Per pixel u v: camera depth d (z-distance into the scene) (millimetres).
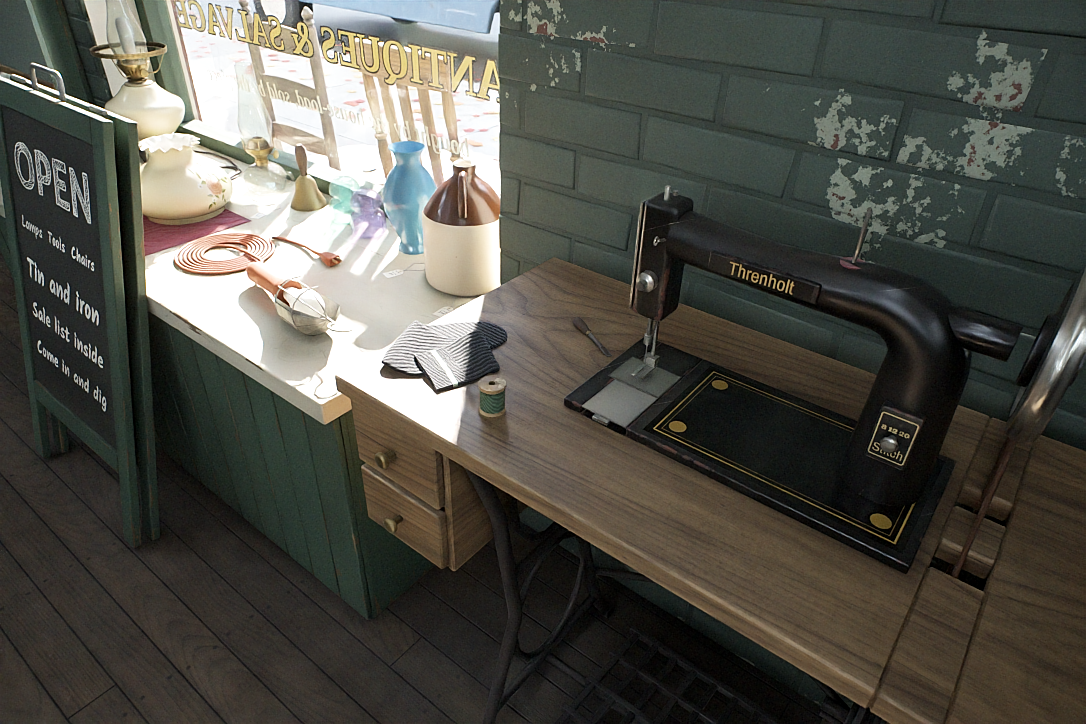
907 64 778
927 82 774
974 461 755
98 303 1374
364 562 1331
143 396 1429
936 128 788
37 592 1456
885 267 625
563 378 861
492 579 1515
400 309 1343
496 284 1397
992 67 733
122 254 1352
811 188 901
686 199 724
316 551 1430
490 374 864
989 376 866
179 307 1325
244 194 1806
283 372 1161
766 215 954
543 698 1297
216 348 1255
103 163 1216
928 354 598
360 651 1365
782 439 756
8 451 1805
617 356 905
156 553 1548
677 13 912
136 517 1516
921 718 517
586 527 669
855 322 640
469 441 759
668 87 962
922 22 755
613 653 1268
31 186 1440
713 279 1050
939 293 604
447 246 1329
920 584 619
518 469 724
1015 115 739
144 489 1532
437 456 805
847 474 700
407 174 1443
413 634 1399
